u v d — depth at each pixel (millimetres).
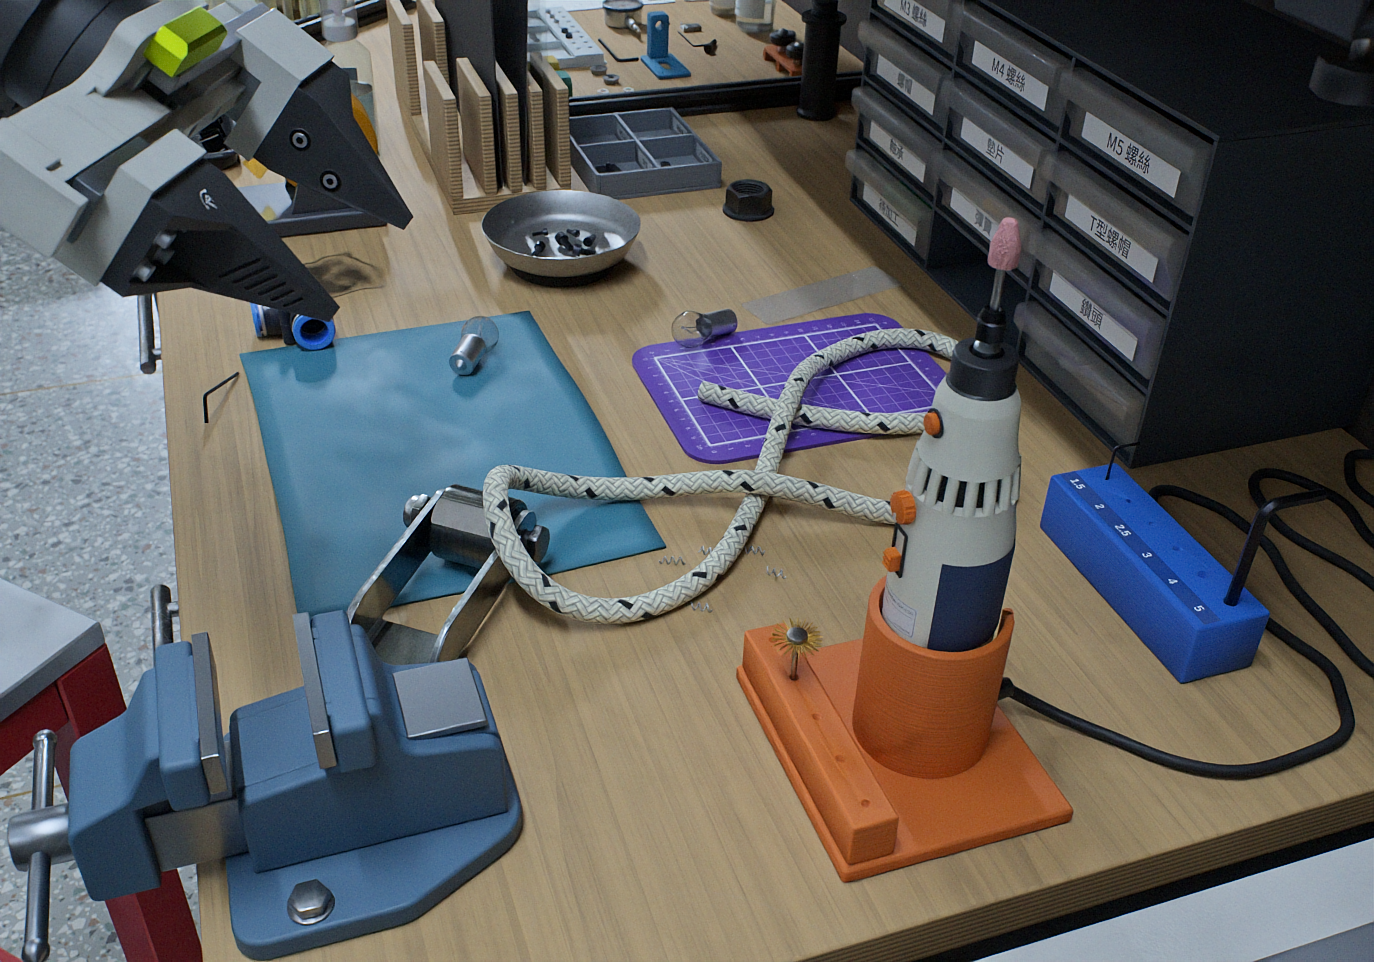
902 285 921
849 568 673
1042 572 676
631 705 592
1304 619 653
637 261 938
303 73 496
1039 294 808
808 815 542
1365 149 672
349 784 489
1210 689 612
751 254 952
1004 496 484
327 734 462
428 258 931
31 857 477
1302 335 735
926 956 521
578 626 632
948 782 551
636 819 541
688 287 909
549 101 988
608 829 536
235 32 484
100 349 2286
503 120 974
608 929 499
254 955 481
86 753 487
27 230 385
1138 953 498
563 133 981
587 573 664
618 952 491
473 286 901
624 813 543
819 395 798
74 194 381
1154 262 699
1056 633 639
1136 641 636
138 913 850
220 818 490
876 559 680
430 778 502
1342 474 754
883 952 508
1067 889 528
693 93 1152
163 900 866
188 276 427
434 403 777
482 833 519
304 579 650
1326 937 488
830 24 1112
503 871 519
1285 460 764
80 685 744
